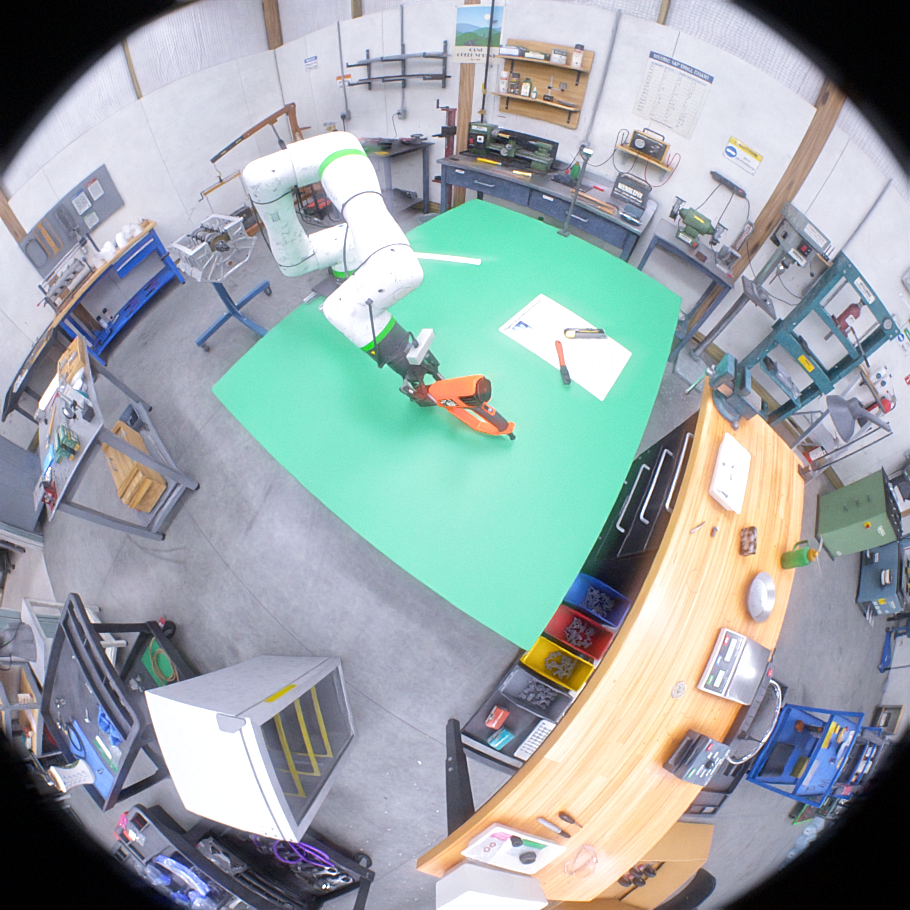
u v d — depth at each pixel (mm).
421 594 1438
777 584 576
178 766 362
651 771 397
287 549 1478
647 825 308
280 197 524
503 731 987
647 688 498
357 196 481
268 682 809
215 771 394
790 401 1617
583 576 1280
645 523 895
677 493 806
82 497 1420
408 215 2764
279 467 1649
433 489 803
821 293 859
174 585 1315
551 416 900
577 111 1219
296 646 1284
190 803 297
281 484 1612
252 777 415
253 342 2009
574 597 1273
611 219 1394
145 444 1485
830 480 1766
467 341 995
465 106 1558
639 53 576
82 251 1186
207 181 2046
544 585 719
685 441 853
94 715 361
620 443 877
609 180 1575
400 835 829
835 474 1679
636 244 1860
